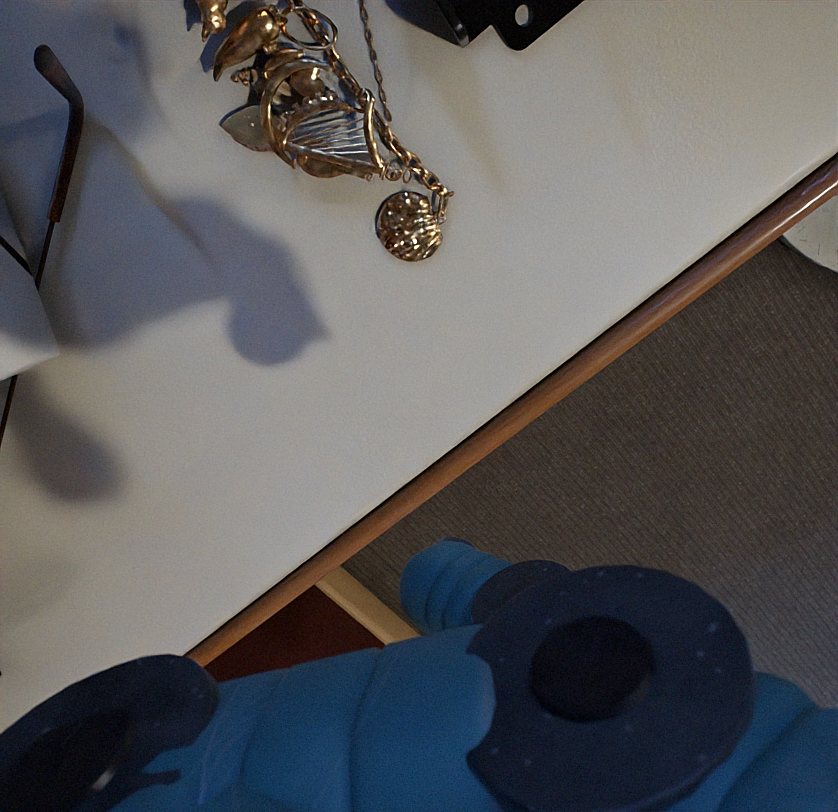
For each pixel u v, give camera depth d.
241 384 0.188
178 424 0.194
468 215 0.165
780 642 1.261
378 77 0.152
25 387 0.190
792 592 1.205
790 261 0.936
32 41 0.150
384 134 0.156
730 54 0.148
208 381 0.188
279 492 0.204
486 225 0.166
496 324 0.178
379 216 0.165
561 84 0.151
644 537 1.159
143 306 0.178
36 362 0.170
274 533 0.212
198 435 0.196
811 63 0.148
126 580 0.222
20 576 0.223
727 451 1.077
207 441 0.197
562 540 1.167
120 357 0.185
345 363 0.184
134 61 0.152
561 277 0.172
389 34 0.148
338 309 0.177
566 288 0.173
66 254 0.172
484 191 0.163
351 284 0.174
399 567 1.204
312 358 0.184
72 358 0.186
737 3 0.143
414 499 0.204
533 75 0.151
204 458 0.199
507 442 1.080
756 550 1.165
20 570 0.221
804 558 1.170
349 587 1.189
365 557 1.196
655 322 0.176
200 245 0.170
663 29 0.146
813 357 1.000
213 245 0.170
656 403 1.041
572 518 1.145
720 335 0.988
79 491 0.206
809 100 0.152
